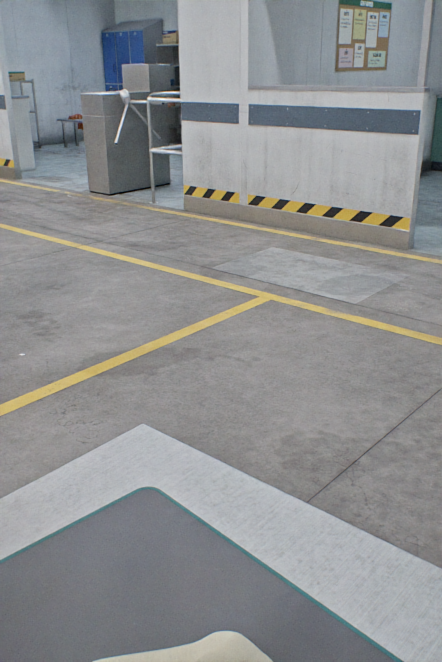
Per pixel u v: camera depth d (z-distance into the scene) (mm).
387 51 6652
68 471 642
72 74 11293
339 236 5021
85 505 592
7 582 501
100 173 6732
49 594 489
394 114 4441
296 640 448
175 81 10679
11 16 10208
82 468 646
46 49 10802
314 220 5129
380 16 6388
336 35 5916
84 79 11499
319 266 4320
